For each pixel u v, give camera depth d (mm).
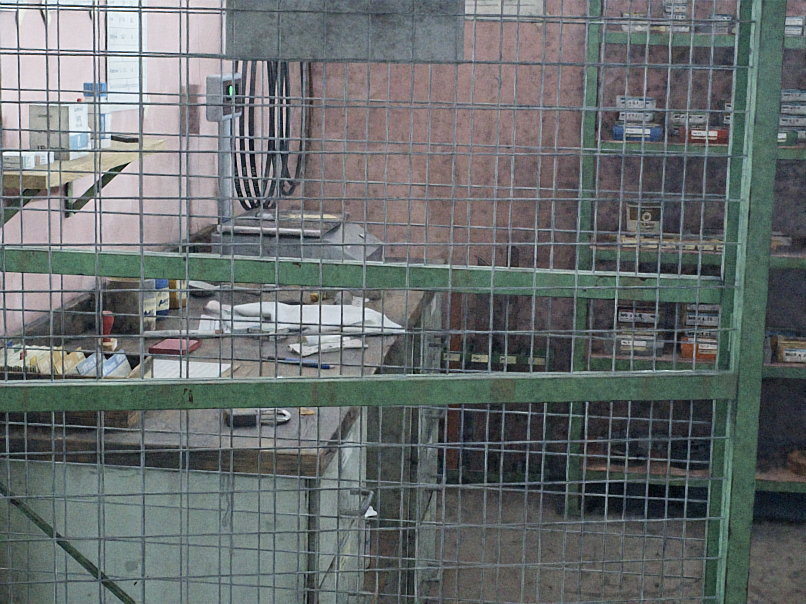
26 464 2114
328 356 2745
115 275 2047
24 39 2583
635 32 4472
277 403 1821
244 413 2282
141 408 1796
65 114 2448
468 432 5124
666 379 1895
